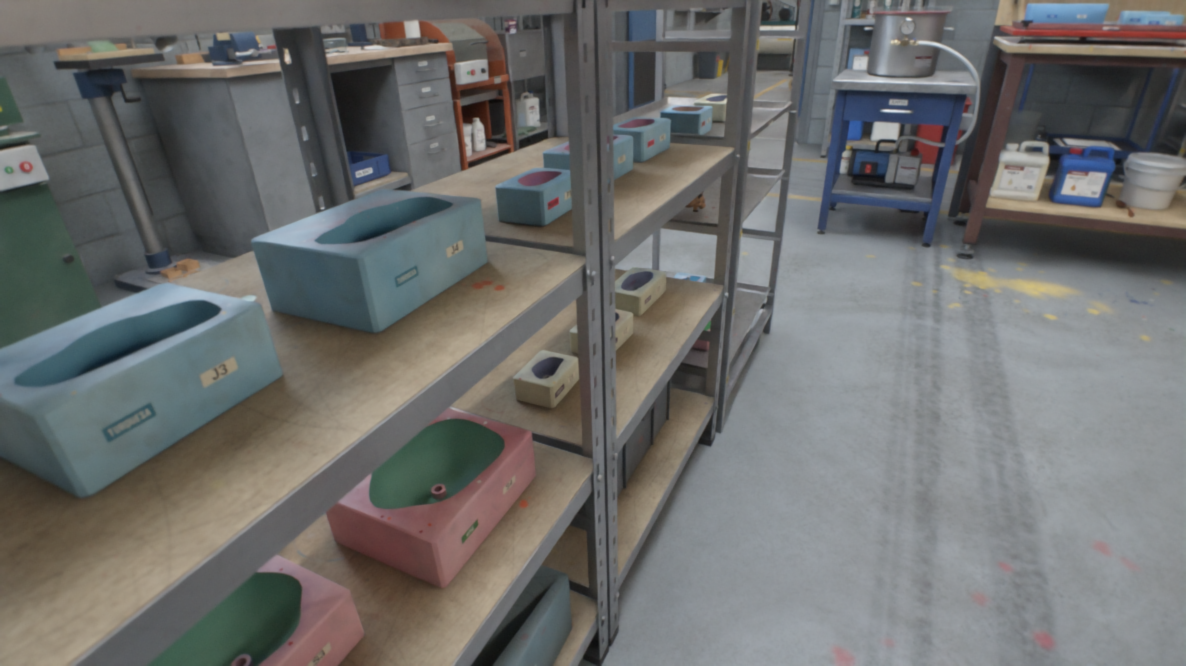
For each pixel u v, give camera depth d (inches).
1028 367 75.42
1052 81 162.78
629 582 49.15
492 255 29.65
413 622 26.05
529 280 26.78
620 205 36.42
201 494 15.26
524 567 28.58
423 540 26.28
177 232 120.35
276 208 109.97
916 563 49.71
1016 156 101.42
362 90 135.31
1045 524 52.77
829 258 109.44
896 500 56.13
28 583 12.84
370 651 24.87
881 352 79.83
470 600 26.97
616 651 43.83
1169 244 111.39
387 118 135.67
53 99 97.63
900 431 65.11
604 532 37.75
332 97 32.71
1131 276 98.95
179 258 114.78
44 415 13.96
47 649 11.43
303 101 32.60
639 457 53.30
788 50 406.76
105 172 106.73
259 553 14.69
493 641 35.71
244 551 14.28
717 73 390.57
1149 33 82.88
